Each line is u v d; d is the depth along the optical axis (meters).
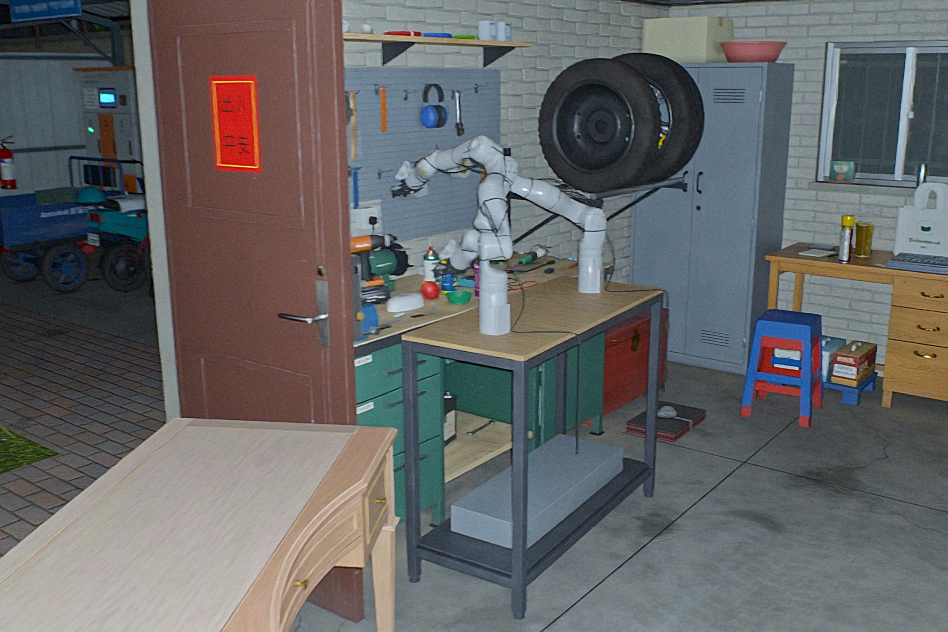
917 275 4.659
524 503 2.904
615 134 4.585
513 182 3.440
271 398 2.989
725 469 4.153
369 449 2.401
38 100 9.194
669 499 3.859
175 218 3.097
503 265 4.352
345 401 2.789
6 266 7.984
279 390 2.958
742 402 4.801
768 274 5.518
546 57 4.790
